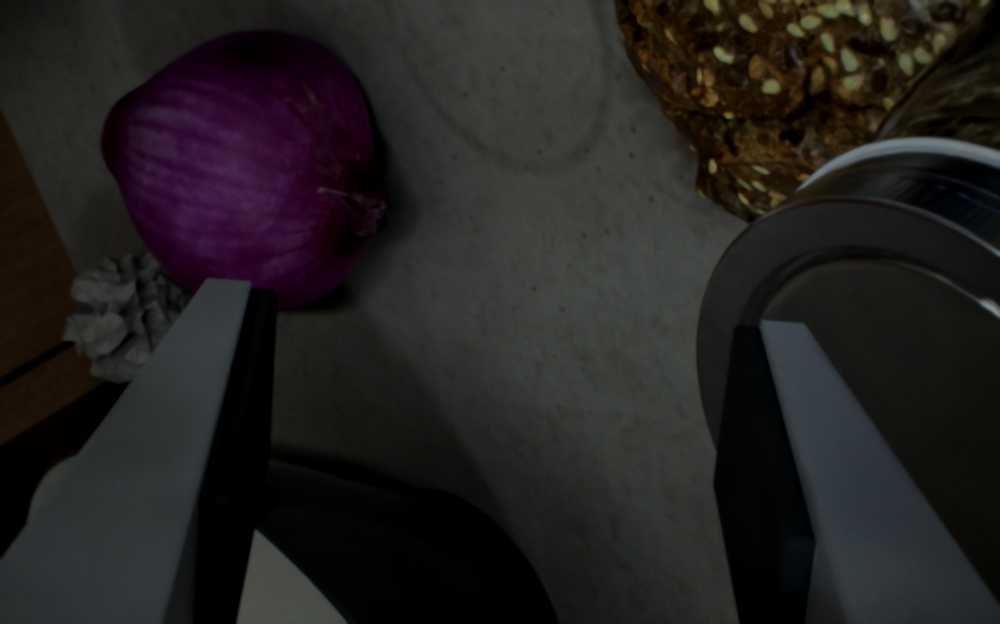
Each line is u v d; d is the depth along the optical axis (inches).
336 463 26.04
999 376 10.61
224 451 5.60
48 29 26.14
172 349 6.04
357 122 21.80
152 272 26.08
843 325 11.19
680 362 20.76
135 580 4.91
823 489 5.61
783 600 5.50
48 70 26.57
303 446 26.40
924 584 5.20
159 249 21.83
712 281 11.68
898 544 5.37
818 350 6.41
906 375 11.04
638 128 19.70
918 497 5.61
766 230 11.22
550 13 19.83
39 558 4.97
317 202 21.40
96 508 5.20
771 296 11.53
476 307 22.65
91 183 27.10
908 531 5.44
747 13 15.84
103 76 25.75
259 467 6.30
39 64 26.66
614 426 21.93
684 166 19.50
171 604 4.92
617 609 23.33
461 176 21.83
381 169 22.72
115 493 5.27
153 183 21.49
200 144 21.21
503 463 23.59
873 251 10.88
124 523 5.14
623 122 19.80
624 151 19.97
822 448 5.82
